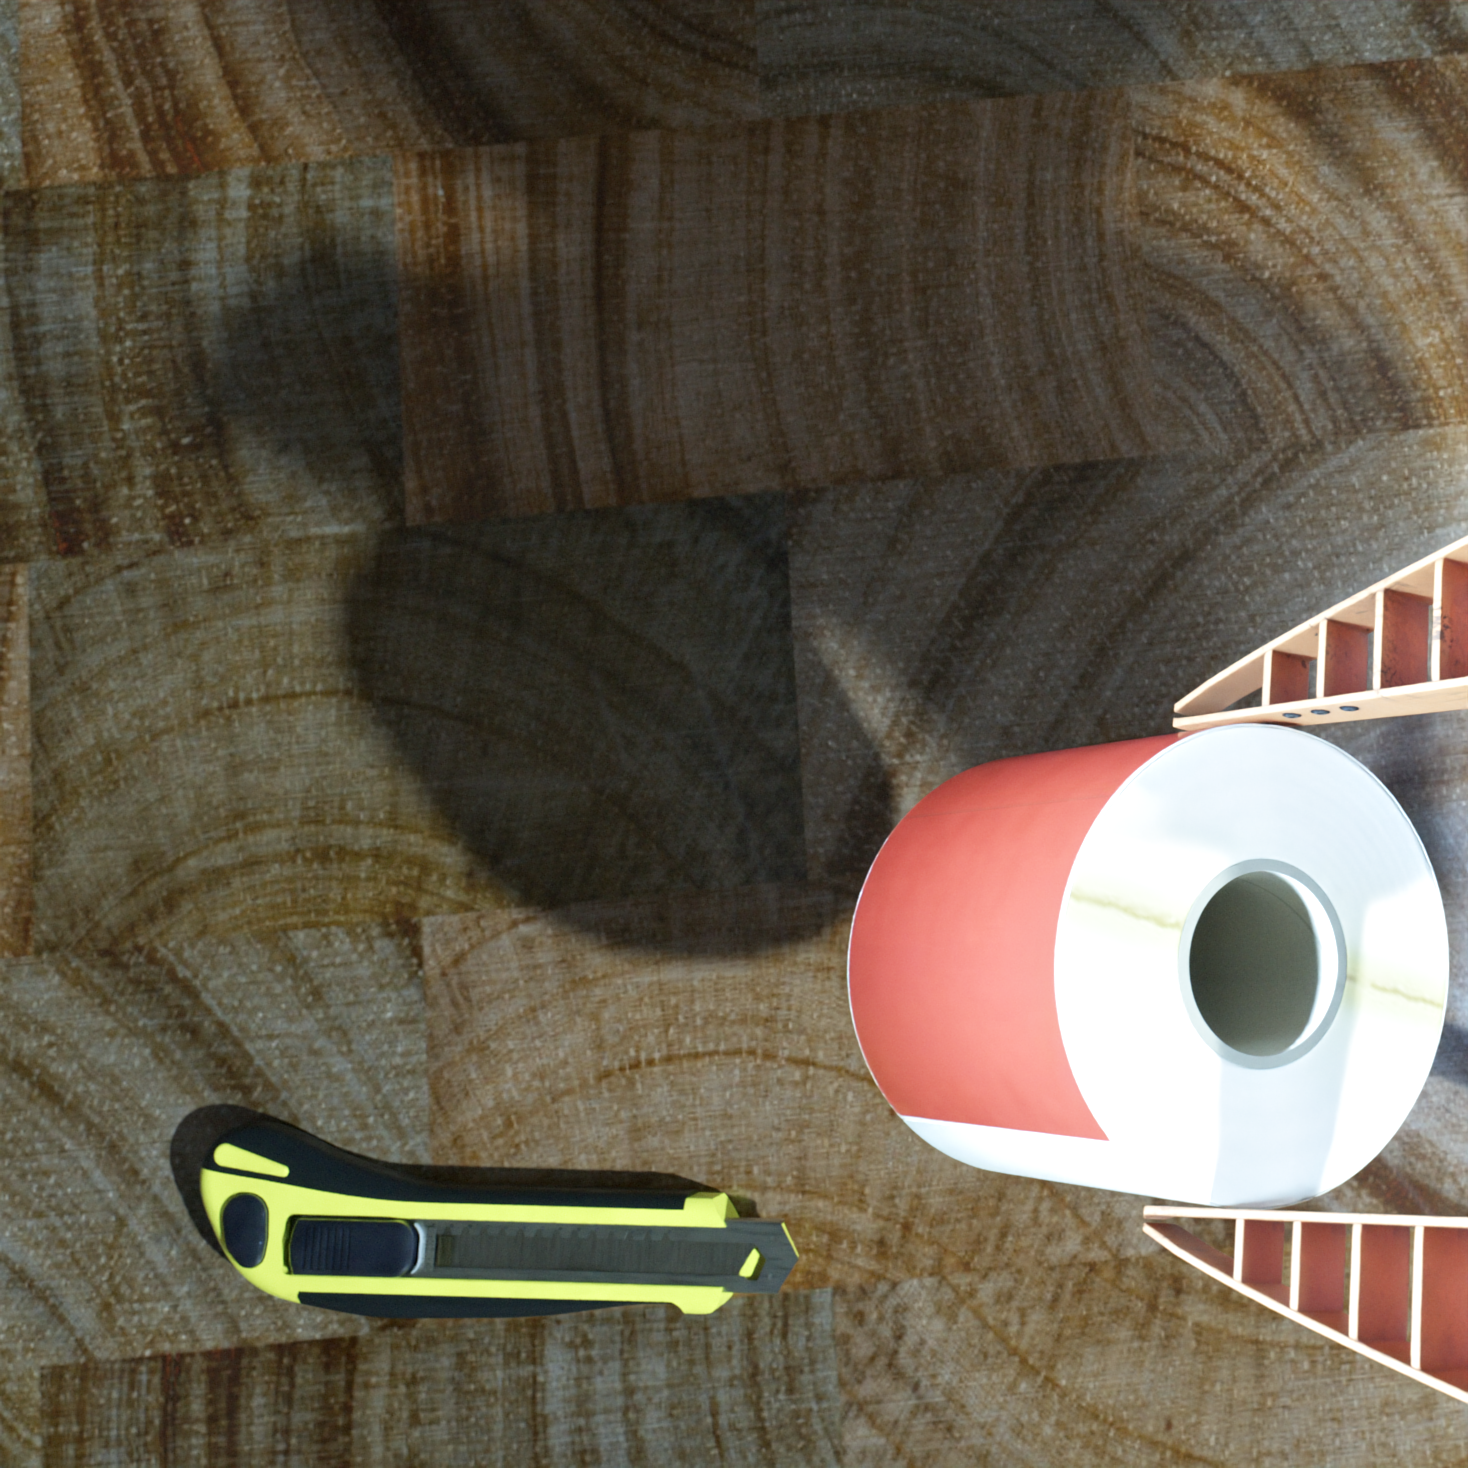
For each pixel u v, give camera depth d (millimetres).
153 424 738
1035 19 757
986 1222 704
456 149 751
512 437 738
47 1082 710
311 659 728
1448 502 735
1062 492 736
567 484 736
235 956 715
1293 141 752
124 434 738
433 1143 708
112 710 726
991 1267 703
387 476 736
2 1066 711
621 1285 685
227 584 731
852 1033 712
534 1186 697
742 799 722
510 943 716
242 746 724
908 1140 708
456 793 722
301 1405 697
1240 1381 698
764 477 736
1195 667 728
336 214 748
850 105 753
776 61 755
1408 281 745
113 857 719
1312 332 743
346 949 716
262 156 750
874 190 749
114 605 730
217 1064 711
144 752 724
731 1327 700
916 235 747
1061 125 752
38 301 744
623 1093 710
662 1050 711
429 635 729
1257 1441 696
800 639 729
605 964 715
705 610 730
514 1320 700
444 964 715
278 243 746
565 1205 688
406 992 714
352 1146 707
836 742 725
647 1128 708
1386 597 500
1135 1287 702
